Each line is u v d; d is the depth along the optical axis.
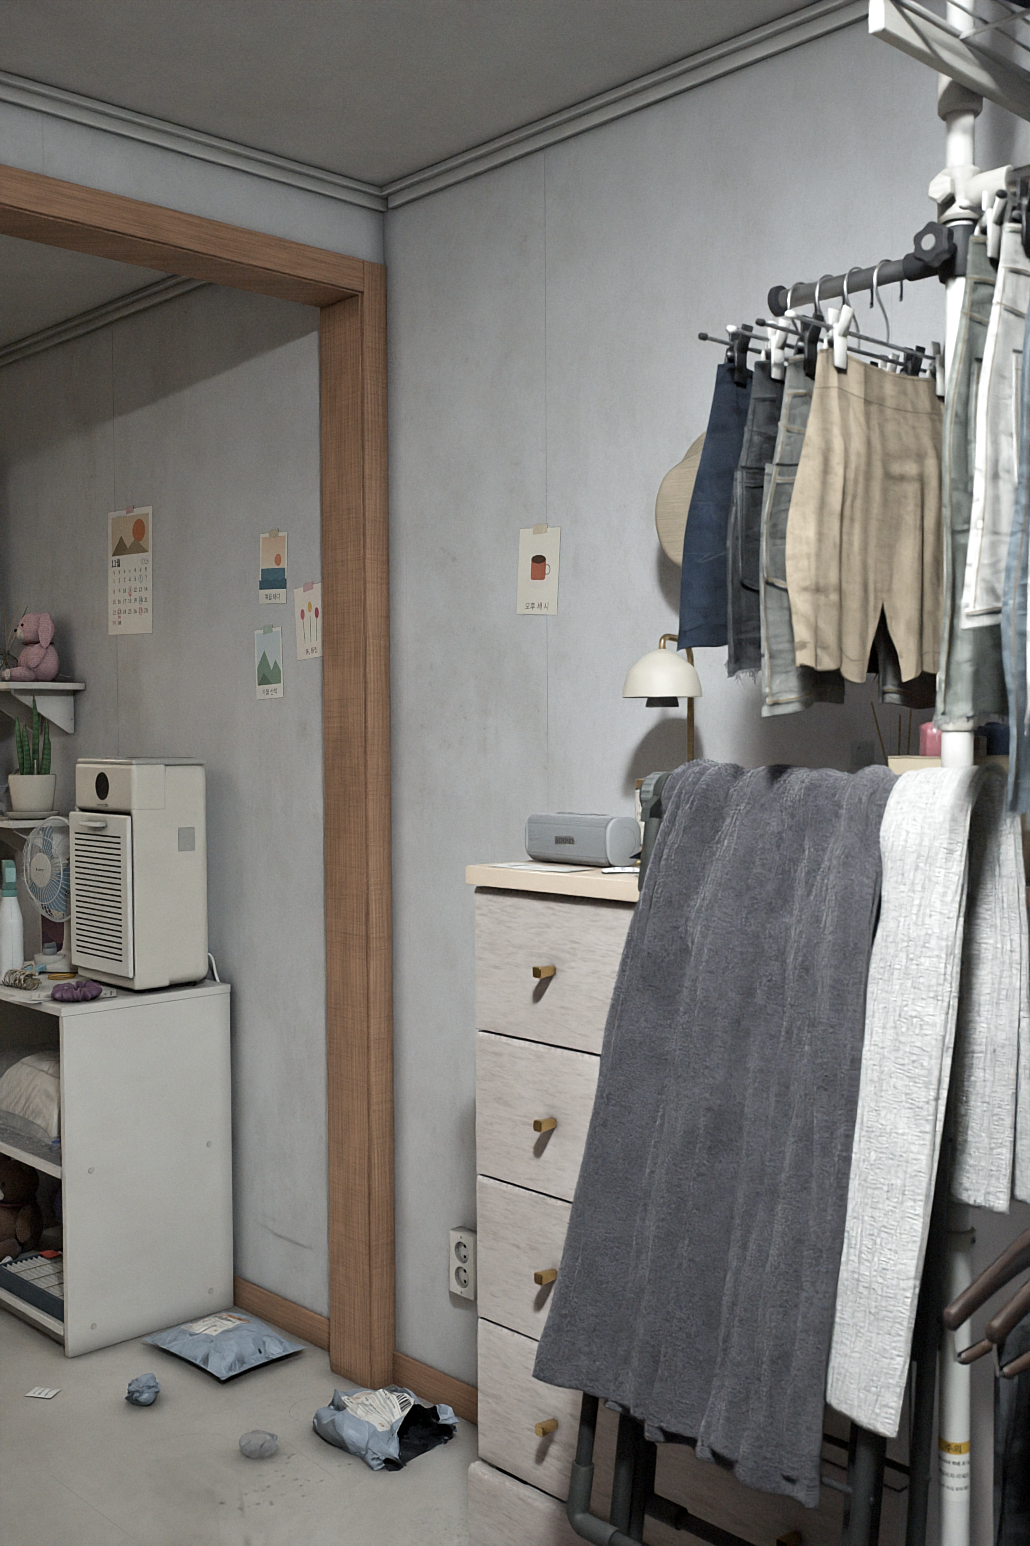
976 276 1.361
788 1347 1.463
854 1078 1.462
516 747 2.654
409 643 2.860
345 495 2.893
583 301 2.507
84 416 3.754
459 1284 2.766
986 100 1.972
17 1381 2.968
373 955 2.889
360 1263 2.926
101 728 3.735
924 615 1.679
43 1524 2.432
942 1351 1.578
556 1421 1.978
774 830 1.589
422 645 2.832
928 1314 1.483
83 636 3.789
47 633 3.766
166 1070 3.215
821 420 1.521
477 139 2.611
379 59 2.297
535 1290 2.003
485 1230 2.072
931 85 2.029
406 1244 2.917
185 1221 3.255
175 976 3.244
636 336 2.424
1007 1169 1.480
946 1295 1.572
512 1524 2.020
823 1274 1.448
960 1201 1.512
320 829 3.083
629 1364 1.605
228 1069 3.322
